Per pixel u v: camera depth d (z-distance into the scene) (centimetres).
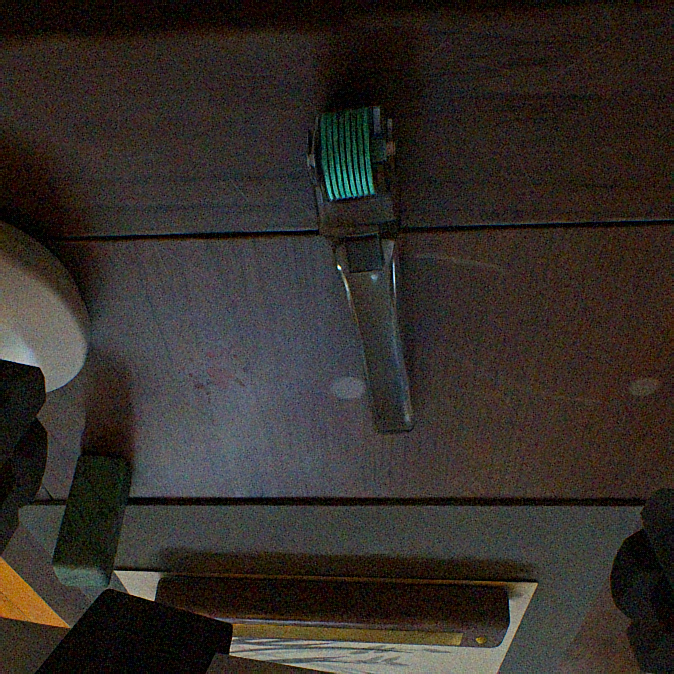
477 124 19.4
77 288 24.7
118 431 32.5
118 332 27.1
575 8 17.0
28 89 19.4
